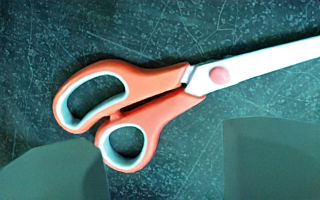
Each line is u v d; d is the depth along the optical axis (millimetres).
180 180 278
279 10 202
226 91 235
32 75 282
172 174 278
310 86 215
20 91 293
